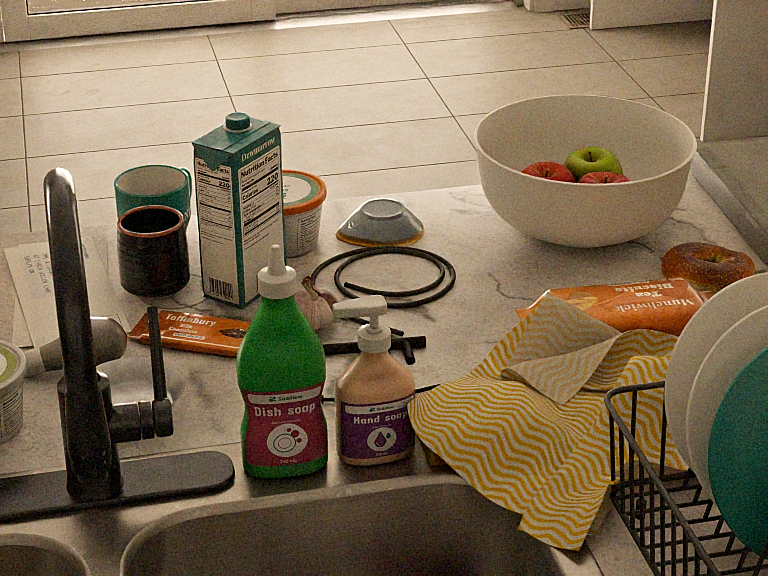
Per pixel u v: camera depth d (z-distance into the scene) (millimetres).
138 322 1715
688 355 1360
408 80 4782
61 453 1511
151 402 1568
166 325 1695
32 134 4444
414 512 1484
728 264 1779
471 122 4499
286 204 1820
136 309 1751
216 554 1454
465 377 1601
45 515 1423
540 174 1887
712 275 1760
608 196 1759
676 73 4821
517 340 1641
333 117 4537
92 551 1377
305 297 1696
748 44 4255
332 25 5210
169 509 1430
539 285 1793
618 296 1676
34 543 1397
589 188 1752
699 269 1765
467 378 1597
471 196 1996
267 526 1454
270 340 1399
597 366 1601
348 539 1481
